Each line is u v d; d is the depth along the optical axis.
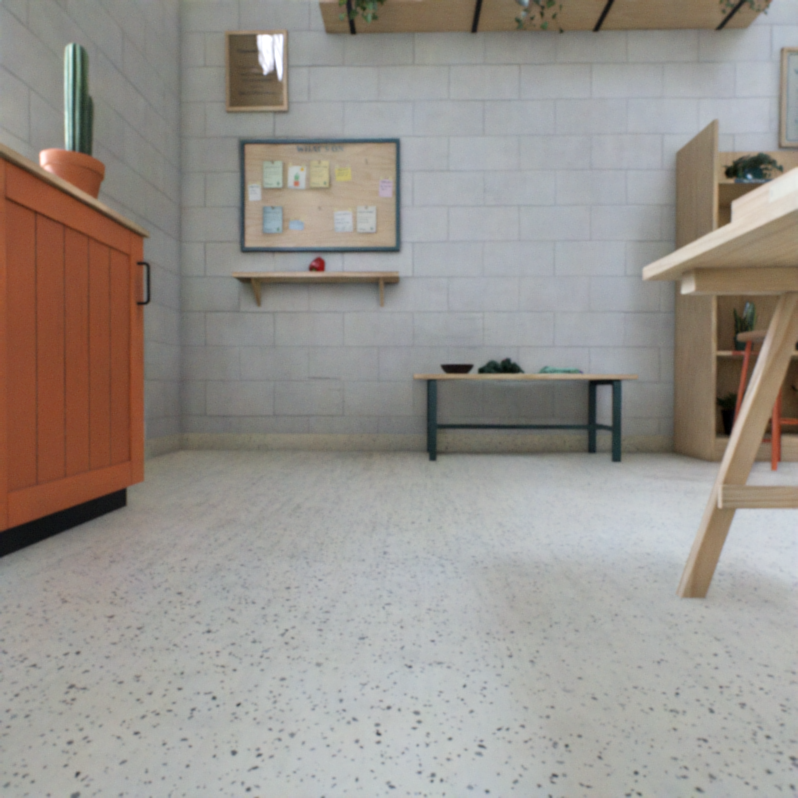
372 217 2.996
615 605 0.885
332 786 0.481
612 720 0.578
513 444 3.029
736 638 0.769
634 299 3.007
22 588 0.951
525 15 2.712
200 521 1.431
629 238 3.004
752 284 0.896
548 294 3.018
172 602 0.891
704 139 2.700
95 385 1.379
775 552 1.176
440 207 3.026
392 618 0.832
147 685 0.643
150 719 0.577
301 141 3.008
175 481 2.040
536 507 1.614
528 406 3.028
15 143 1.776
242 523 1.412
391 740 0.544
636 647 0.741
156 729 0.560
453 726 0.567
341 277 2.898
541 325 3.021
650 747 0.535
